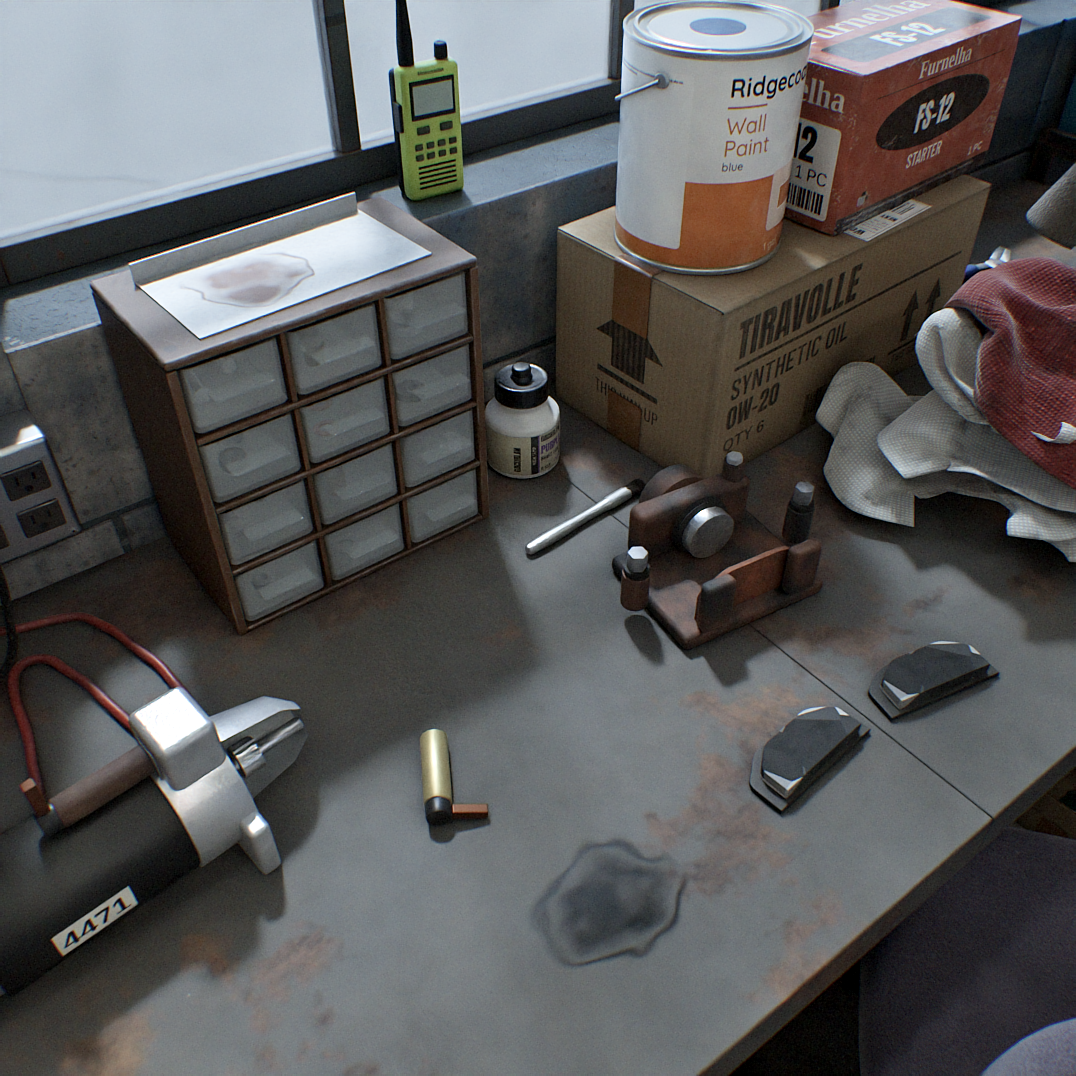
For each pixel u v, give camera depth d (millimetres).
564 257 1033
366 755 793
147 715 665
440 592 925
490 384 1158
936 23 1021
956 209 1077
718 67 829
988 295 886
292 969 668
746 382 982
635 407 1047
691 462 1019
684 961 671
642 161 908
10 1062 625
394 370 834
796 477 1047
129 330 749
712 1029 638
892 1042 1054
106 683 848
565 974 664
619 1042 633
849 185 976
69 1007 650
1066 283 910
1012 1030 1063
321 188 1025
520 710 825
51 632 891
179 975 665
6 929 611
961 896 1172
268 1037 636
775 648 874
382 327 806
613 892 706
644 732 808
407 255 823
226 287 783
